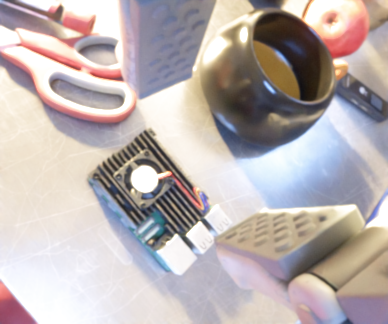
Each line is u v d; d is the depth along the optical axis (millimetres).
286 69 299
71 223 204
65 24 219
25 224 193
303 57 283
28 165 203
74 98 227
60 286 191
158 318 209
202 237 212
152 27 51
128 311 203
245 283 63
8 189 194
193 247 216
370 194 319
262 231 55
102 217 213
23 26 224
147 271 215
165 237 211
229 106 238
